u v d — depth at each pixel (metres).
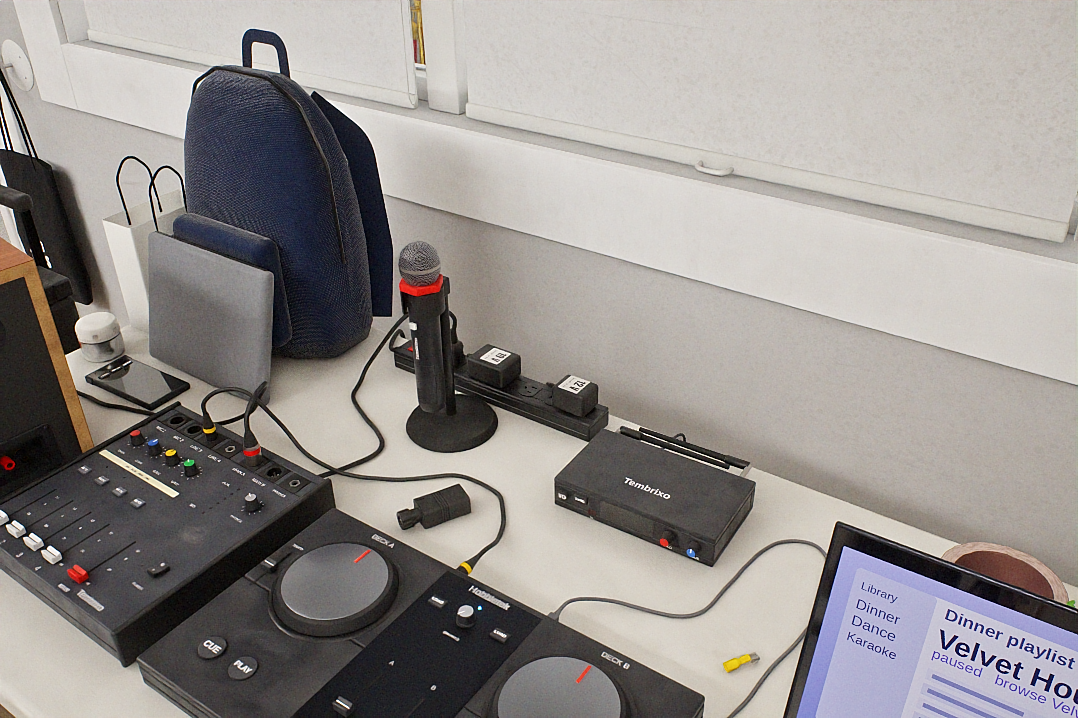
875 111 1.247
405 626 0.959
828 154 1.309
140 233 1.460
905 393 1.352
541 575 1.076
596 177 1.469
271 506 1.104
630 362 1.622
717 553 1.076
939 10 1.152
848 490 1.481
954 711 0.774
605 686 0.874
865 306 1.307
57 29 2.137
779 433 1.509
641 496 1.119
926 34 1.172
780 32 1.274
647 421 1.659
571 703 0.859
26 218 1.732
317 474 1.236
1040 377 1.232
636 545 1.115
